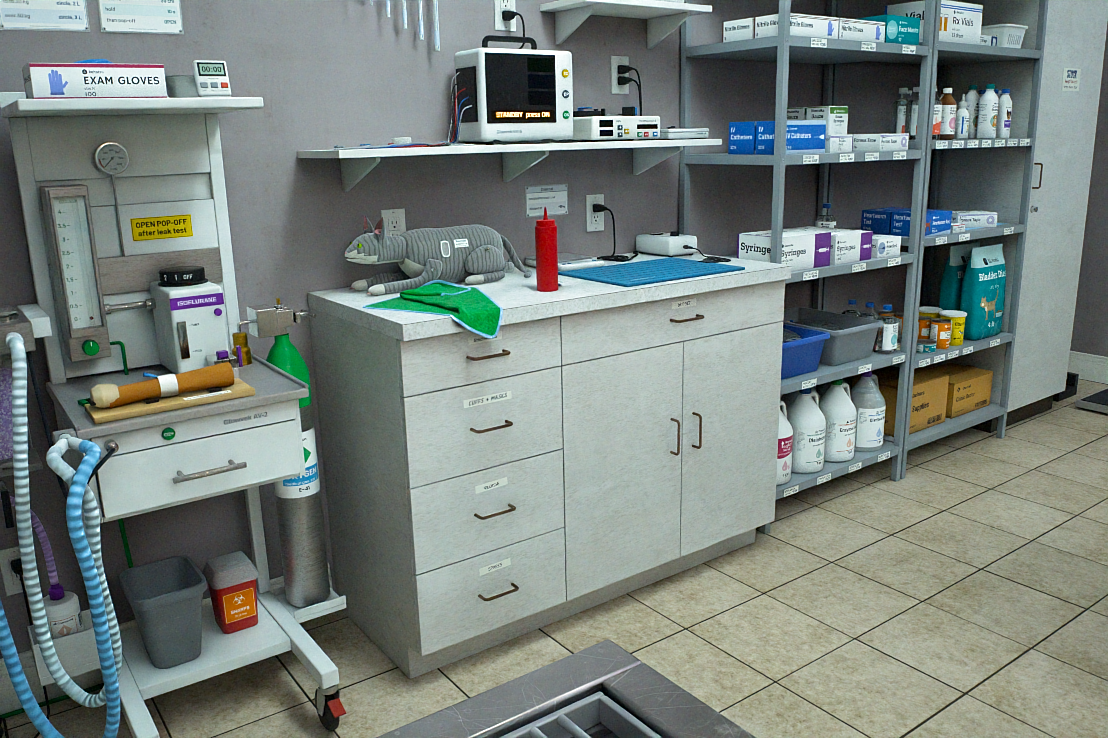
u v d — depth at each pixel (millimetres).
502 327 2070
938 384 3504
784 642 2319
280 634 2106
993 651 2245
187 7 2031
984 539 2864
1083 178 3824
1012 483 3309
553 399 2199
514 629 2368
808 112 3007
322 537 2212
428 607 2100
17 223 1917
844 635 2342
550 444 2221
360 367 2122
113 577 2181
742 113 3128
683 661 2249
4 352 1612
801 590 2581
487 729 571
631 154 2874
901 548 2821
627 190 2893
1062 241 3817
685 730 565
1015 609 2439
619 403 2329
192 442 1736
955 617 2410
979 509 3092
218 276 2070
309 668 2001
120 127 1895
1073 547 2788
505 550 2202
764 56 2924
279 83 2187
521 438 2164
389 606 2227
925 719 1995
